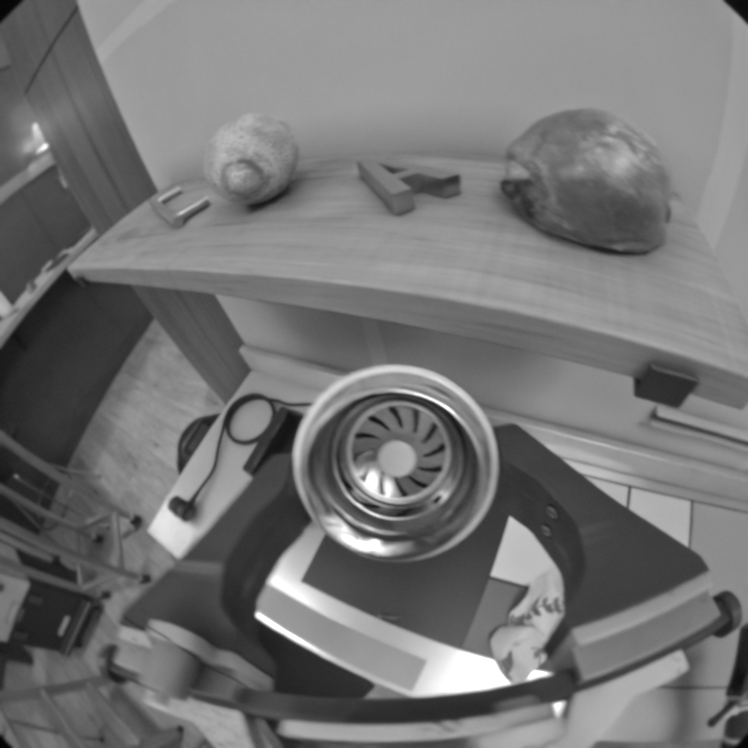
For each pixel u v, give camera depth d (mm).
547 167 129
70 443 1919
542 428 488
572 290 127
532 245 150
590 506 81
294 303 183
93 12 173
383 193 192
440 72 201
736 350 92
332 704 55
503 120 215
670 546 60
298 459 125
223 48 225
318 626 427
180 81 266
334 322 530
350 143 286
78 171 621
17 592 772
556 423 486
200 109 296
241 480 606
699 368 98
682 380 100
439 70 200
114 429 2005
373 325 496
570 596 74
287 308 552
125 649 60
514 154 146
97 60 329
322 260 169
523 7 132
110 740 733
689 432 345
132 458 1819
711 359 93
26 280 1489
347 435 152
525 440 112
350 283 154
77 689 713
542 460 102
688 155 154
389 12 169
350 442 152
